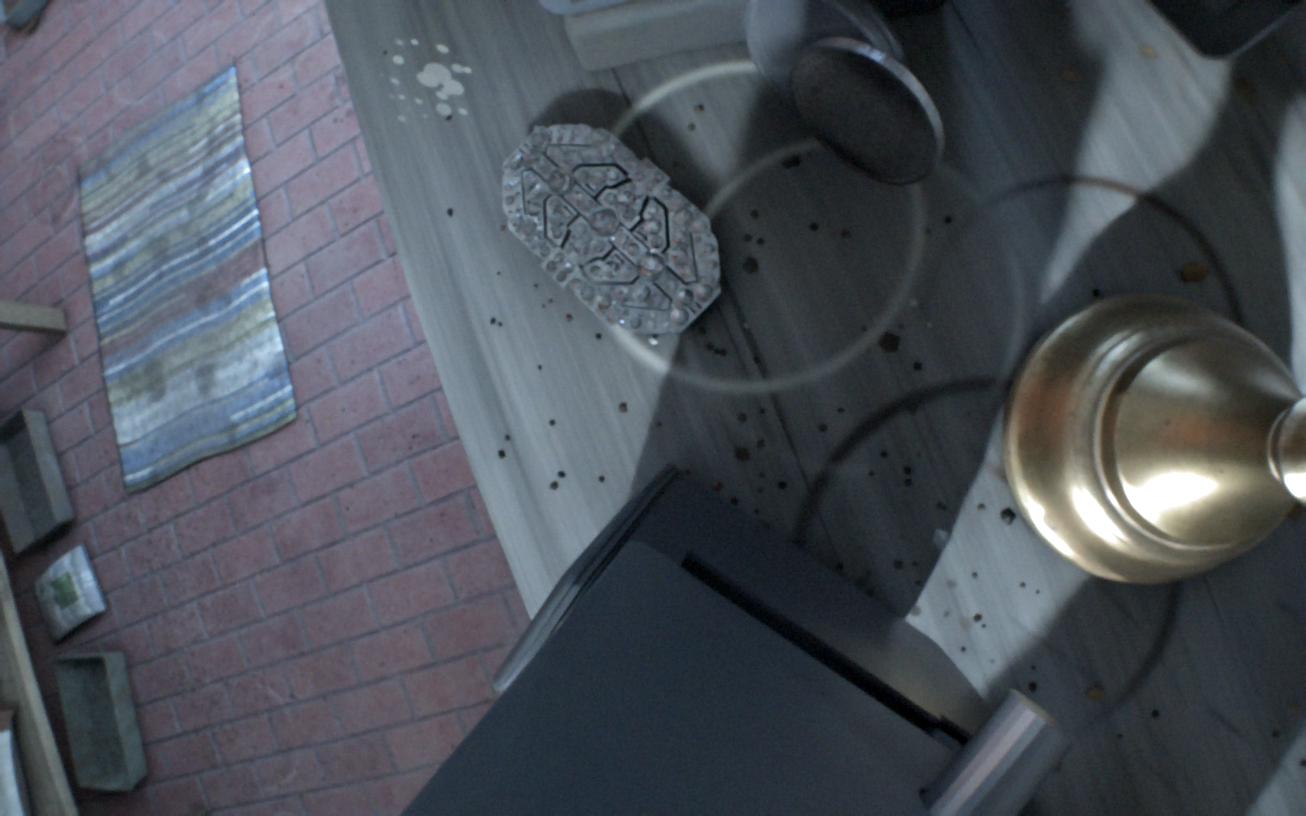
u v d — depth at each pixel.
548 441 0.134
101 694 1.178
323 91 1.100
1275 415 0.071
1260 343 0.091
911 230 0.120
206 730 1.115
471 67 0.142
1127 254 0.111
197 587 1.124
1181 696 0.105
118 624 1.174
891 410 0.118
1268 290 0.104
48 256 1.265
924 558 0.117
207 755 1.111
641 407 0.130
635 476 0.130
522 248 0.137
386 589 1.028
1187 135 0.108
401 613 1.020
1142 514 0.090
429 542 1.012
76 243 1.243
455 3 0.144
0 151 1.334
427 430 1.019
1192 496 0.083
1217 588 0.104
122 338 1.184
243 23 1.159
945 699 0.071
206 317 1.133
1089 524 0.098
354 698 1.036
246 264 1.111
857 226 0.122
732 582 0.071
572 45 0.124
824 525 0.122
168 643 1.140
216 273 1.132
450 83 0.143
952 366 0.117
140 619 1.159
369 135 0.148
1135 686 0.106
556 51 0.138
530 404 0.135
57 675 1.149
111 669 1.125
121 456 1.172
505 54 0.141
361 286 1.059
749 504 0.125
